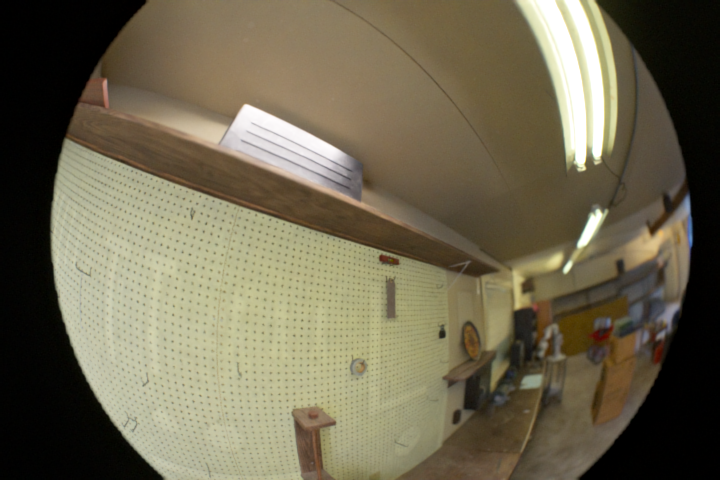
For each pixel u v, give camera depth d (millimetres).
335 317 667
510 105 534
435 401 859
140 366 169
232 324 435
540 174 855
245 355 442
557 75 190
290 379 482
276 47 382
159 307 294
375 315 787
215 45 297
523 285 3642
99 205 164
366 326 741
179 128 434
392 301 830
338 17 322
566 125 291
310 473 309
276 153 526
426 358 913
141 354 191
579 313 3046
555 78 197
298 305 593
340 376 595
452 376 934
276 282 569
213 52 318
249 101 549
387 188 1098
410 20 328
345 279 746
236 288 478
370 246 892
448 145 781
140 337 212
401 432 645
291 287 597
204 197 469
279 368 476
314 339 588
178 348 294
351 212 628
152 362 210
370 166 933
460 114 625
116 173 222
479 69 438
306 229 697
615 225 1333
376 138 771
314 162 622
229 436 258
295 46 393
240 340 434
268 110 605
